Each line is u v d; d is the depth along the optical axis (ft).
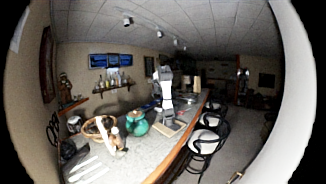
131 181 0.779
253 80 7.846
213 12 2.161
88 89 4.120
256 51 5.175
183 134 1.843
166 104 2.065
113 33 3.788
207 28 3.662
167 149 1.461
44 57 0.781
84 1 1.006
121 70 5.917
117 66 5.294
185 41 6.301
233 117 7.196
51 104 1.395
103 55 4.407
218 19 2.554
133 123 1.743
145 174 0.929
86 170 0.713
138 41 5.829
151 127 2.234
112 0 1.472
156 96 9.477
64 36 2.044
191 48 8.557
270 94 6.081
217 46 6.829
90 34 3.066
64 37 2.113
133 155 1.310
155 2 1.955
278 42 1.563
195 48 8.458
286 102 0.269
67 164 0.528
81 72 3.672
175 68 11.631
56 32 1.424
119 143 1.078
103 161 1.048
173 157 1.280
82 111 3.803
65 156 0.708
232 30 3.147
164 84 1.995
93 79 4.338
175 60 12.451
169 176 3.032
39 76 0.740
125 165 1.065
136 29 3.880
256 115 6.036
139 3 1.921
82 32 2.569
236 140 4.263
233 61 16.591
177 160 3.616
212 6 1.824
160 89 3.205
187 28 3.974
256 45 3.831
